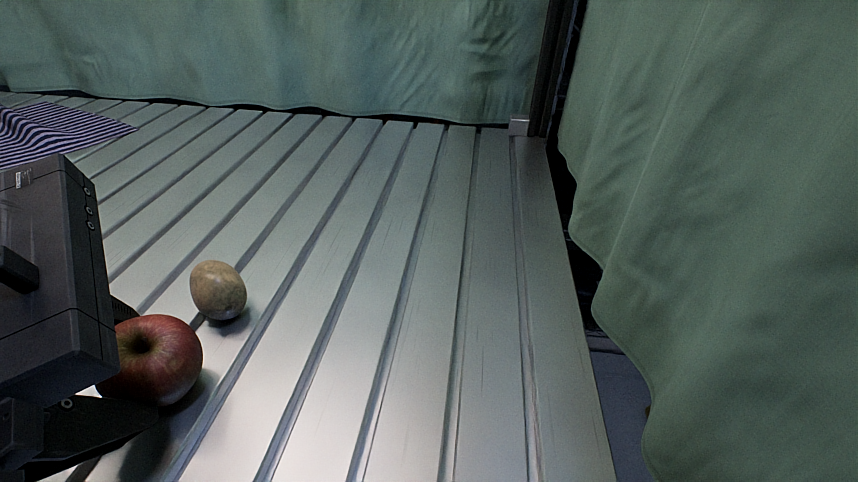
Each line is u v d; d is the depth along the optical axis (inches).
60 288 6.57
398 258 16.48
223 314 13.00
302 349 12.83
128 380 9.59
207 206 19.16
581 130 21.28
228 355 12.58
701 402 8.34
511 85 26.80
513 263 16.41
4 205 7.61
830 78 6.79
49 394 6.31
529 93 27.21
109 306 7.36
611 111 14.48
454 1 24.19
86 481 9.66
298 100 29.64
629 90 13.53
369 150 25.51
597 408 11.48
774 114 7.85
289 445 10.45
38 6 28.30
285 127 26.86
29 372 5.84
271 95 28.92
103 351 6.56
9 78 30.44
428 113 28.79
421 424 10.98
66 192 7.81
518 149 25.03
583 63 21.57
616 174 14.73
